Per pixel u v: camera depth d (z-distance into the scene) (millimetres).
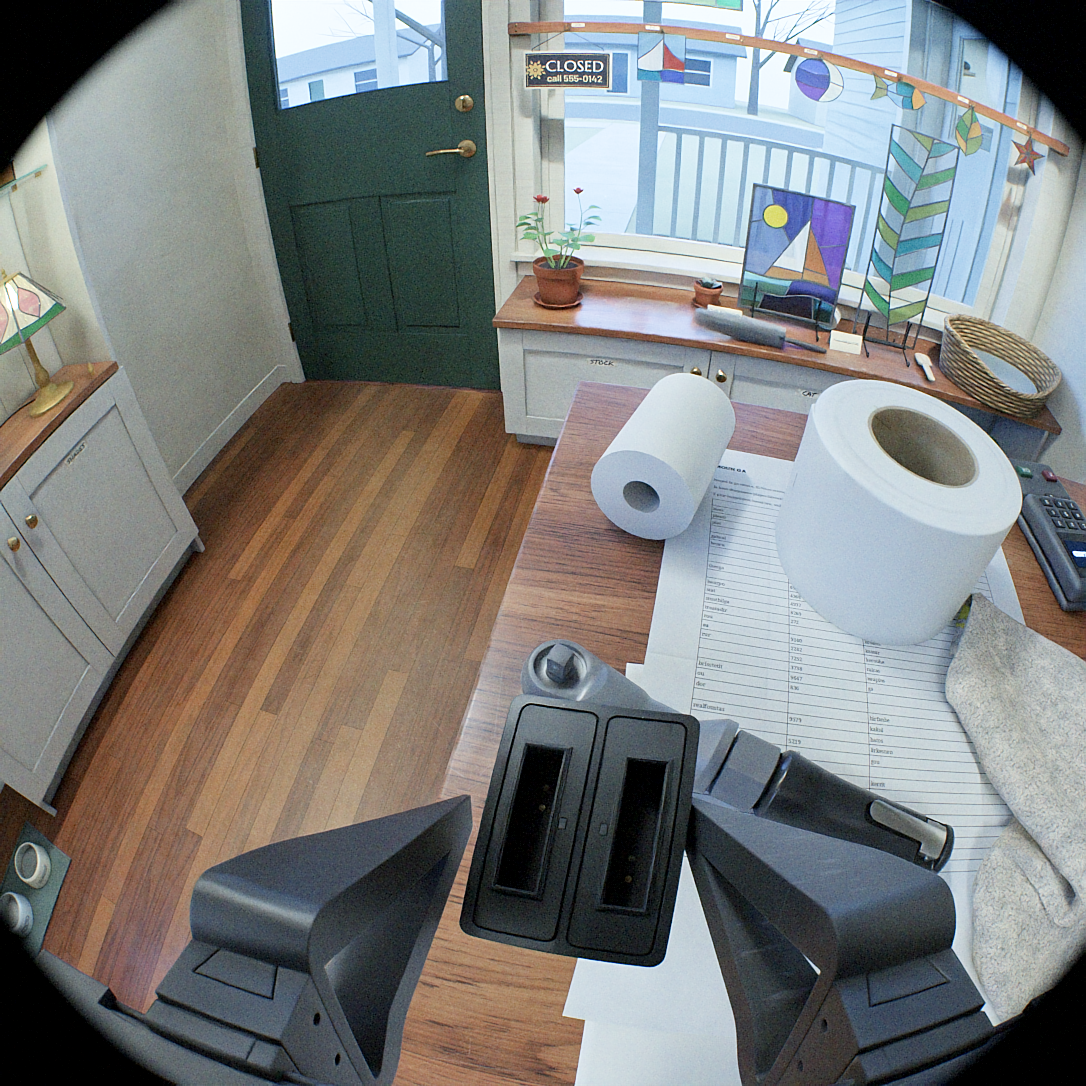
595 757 126
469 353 2124
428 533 1709
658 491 372
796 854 81
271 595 1547
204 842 1043
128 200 1232
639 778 131
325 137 1548
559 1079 180
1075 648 322
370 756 1230
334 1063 54
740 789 253
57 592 1053
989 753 256
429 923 99
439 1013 203
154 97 1125
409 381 2267
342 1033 59
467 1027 198
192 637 1437
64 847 953
